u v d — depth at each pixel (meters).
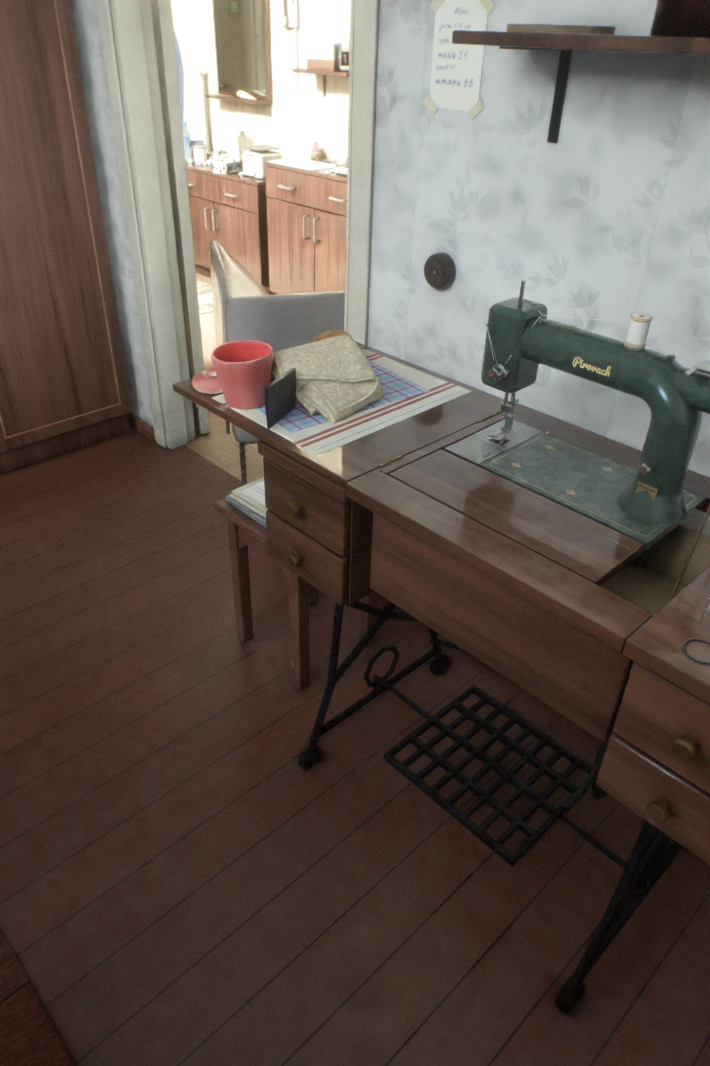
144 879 1.407
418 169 1.523
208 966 1.280
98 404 2.734
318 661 1.902
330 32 3.686
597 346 1.055
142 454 2.785
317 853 1.460
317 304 2.071
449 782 1.606
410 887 1.408
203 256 4.605
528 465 1.204
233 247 4.351
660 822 0.906
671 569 1.300
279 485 1.296
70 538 2.323
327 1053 1.177
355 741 1.692
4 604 2.054
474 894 1.399
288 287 4.124
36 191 2.284
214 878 1.412
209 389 1.394
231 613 2.048
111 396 2.757
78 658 1.888
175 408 2.756
